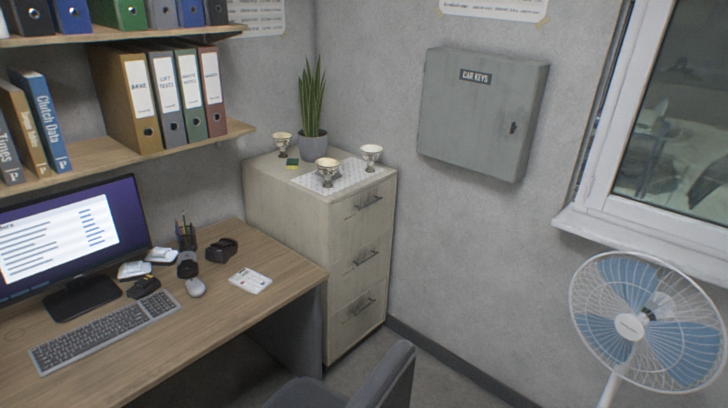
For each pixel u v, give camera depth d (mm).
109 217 1565
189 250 1906
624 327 1235
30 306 1568
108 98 1467
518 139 1568
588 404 1858
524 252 1817
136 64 1330
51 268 1469
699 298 1442
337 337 2191
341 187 1894
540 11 1469
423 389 2199
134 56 1318
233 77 1931
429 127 1805
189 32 1420
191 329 1497
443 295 2207
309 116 2032
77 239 1505
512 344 2020
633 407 1726
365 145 2040
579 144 1529
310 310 1918
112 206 1563
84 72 1496
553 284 1778
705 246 1398
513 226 1810
